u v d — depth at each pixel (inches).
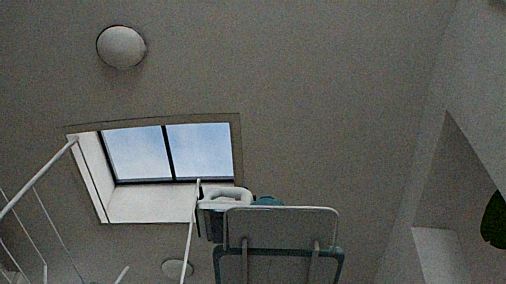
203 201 37.45
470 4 49.71
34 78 85.15
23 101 91.21
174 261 133.54
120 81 83.76
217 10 65.63
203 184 127.76
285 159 93.84
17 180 115.59
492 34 45.26
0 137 102.04
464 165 68.71
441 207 80.35
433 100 65.00
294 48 69.10
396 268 100.42
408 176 87.22
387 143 81.87
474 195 83.55
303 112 81.67
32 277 160.75
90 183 115.82
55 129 97.22
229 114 85.98
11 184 117.39
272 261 39.43
